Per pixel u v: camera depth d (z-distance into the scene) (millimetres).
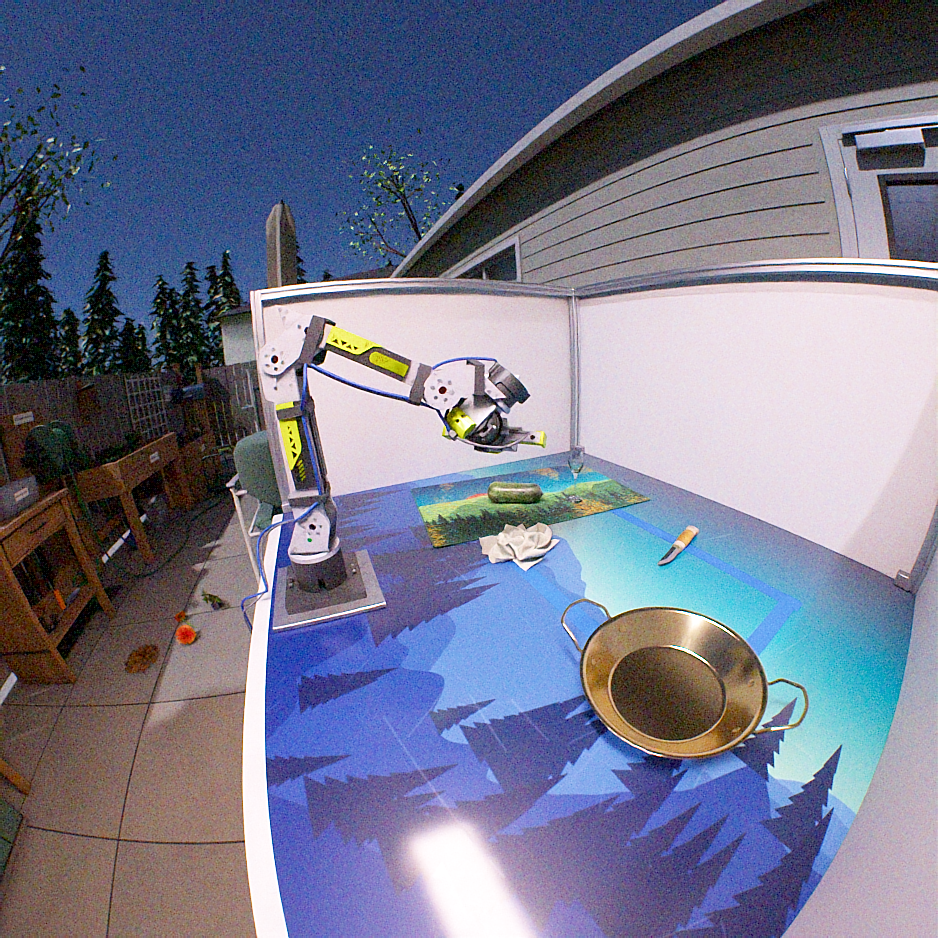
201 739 800
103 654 1026
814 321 482
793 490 612
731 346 696
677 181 1245
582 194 1859
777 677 308
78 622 1172
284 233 1726
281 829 200
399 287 909
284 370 440
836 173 550
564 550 686
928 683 127
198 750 755
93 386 1781
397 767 285
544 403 1257
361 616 526
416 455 1112
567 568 626
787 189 781
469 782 269
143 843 371
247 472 1317
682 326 814
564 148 1829
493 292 1056
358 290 881
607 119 1414
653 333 912
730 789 202
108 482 1602
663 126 1139
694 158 1095
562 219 2120
